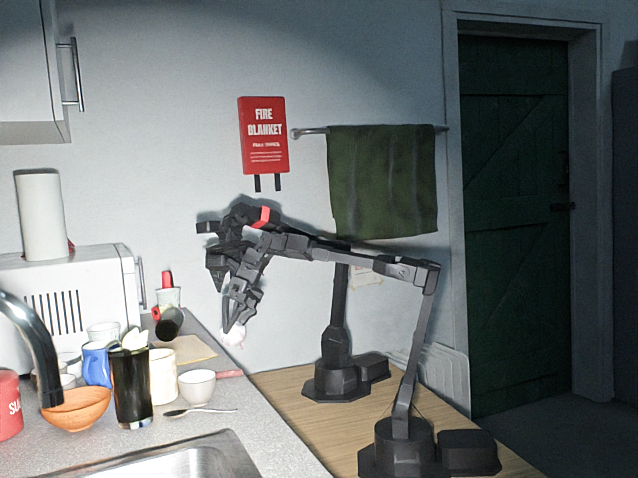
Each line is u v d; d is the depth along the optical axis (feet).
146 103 5.962
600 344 9.352
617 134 8.915
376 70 7.116
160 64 5.991
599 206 9.070
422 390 4.922
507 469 3.539
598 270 9.184
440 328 7.889
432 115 7.538
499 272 8.977
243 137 6.313
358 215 6.869
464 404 6.812
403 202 6.982
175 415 3.238
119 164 5.896
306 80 6.720
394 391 4.941
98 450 2.878
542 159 9.175
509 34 8.566
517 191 9.001
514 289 9.058
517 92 8.740
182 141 6.155
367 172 6.786
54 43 3.719
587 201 9.215
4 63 3.601
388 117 7.248
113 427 3.150
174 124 6.104
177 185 6.171
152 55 5.948
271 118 6.431
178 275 6.256
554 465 7.569
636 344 9.004
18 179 4.403
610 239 9.180
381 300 7.430
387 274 3.381
